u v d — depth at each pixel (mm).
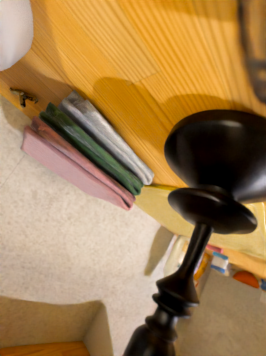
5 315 324
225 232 136
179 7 79
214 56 92
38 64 171
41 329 376
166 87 130
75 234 429
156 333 106
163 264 696
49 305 388
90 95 183
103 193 268
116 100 172
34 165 354
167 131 178
